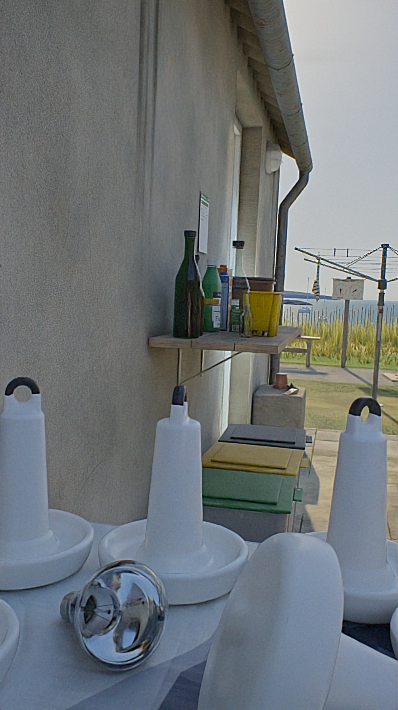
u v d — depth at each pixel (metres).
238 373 4.028
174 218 1.979
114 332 1.506
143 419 1.785
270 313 2.010
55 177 1.150
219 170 2.635
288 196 4.951
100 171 1.359
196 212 2.270
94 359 1.391
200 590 0.585
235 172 3.867
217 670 0.394
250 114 3.633
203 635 0.549
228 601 0.446
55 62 1.124
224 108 2.657
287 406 4.138
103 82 1.346
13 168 1.004
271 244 4.776
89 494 1.413
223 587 0.600
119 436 1.590
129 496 1.702
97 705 0.453
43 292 1.131
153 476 0.635
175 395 0.625
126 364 1.608
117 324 1.523
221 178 2.688
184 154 2.051
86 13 1.241
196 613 0.586
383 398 6.991
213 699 0.379
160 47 1.727
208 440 2.769
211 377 2.747
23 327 1.067
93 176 1.323
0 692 0.463
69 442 1.286
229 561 0.649
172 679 0.486
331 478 3.818
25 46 1.019
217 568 0.634
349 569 0.607
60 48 1.140
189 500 0.626
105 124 1.371
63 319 1.221
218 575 0.592
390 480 3.834
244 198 3.931
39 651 0.516
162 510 0.625
